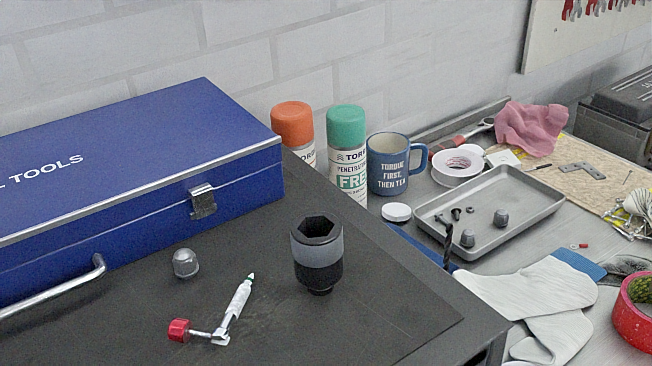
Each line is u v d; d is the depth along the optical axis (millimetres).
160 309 568
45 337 547
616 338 791
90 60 787
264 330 540
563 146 1176
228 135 668
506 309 823
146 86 850
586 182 1072
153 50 831
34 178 614
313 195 708
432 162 1109
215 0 850
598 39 1447
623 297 777
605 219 989
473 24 1201
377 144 1090
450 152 1135
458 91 1274
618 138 1293
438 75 1210
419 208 991
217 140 660
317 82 1031
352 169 958
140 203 597
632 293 823
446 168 1091
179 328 520
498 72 1325
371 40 1060
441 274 592
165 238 635
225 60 905
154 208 609
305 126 863
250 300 572
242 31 899
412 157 1178
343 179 969
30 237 547
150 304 574
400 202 1058
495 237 950
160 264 621
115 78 819
